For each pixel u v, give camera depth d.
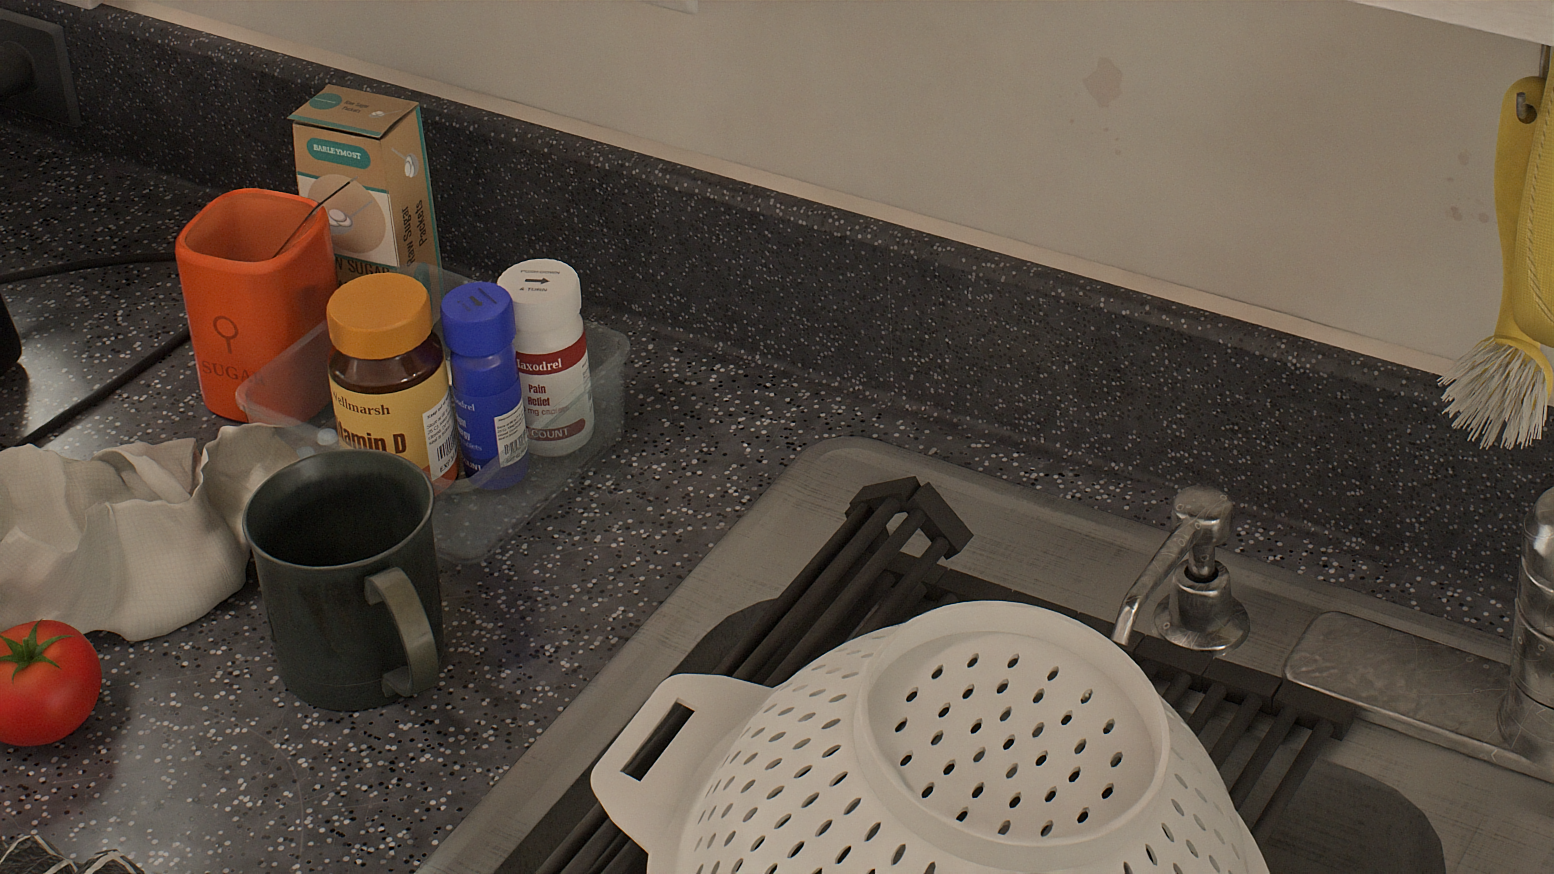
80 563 1.388
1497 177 1.249
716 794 1.191
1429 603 1.401
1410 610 1.393
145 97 1.753
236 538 1.425
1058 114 1.441
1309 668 1.347
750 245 1.557
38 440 1.556
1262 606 1.400
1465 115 1.325
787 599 1.350
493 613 1.422
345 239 1.592
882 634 1.216
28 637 1.353
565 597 1.430
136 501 1.419
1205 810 1.166
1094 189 1.451
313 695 1.366
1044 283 1.470
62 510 1.457
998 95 1.455
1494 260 1.352
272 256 1.585
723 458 1.519
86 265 1.674
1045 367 1.491
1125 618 1.296
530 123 1.617
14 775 1.341
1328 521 1.443
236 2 1.706
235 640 1.413
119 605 1.408
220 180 1.752
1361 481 1.422
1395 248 1.377
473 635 1.409
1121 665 1.183
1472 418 1.292
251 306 1.516
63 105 1.786
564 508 1.489
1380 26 1.327
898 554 1.428
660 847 1.208
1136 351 1.457
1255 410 1.436
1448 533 1.410
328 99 1.581
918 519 1.386
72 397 1.587
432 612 1.373
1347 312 1.407
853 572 1.408
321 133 1.564
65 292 1.674
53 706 1.331
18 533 1.364
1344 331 1.411
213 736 1.357
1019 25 1.429
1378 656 1.351
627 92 1.581
